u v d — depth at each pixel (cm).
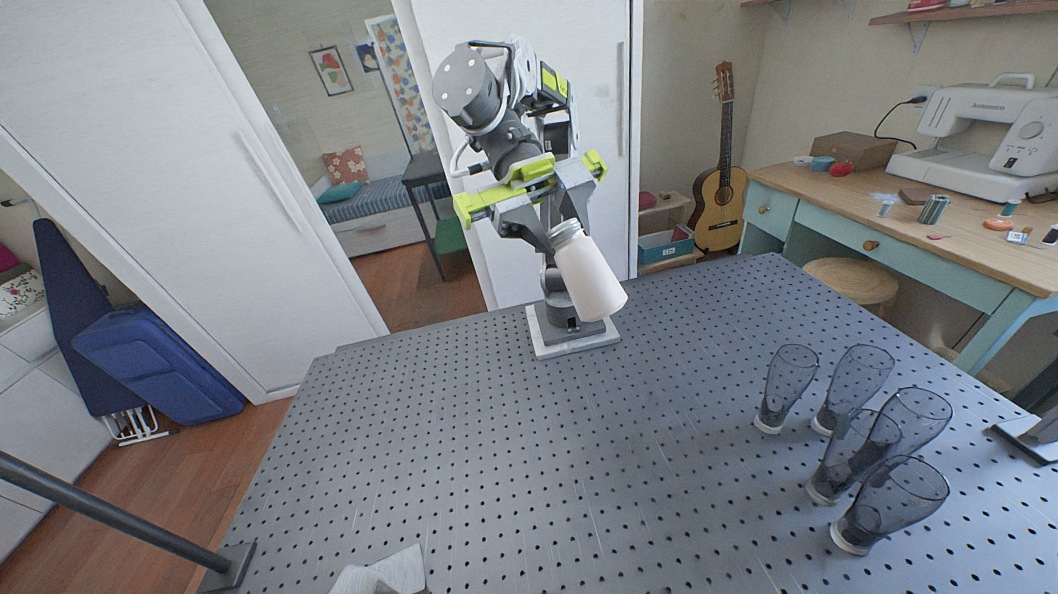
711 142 210.8
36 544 154.1
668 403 61.1
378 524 53.5
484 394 70.3
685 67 184.7
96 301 176.8
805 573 40.2
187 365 170.0
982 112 100.6
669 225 219.5
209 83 115.0
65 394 179.7
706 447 53.8
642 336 75.1
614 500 50.2
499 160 38.4
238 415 196.7
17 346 166.6
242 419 193.6
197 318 164.6
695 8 170.0
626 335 76.3
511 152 37.7
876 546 41.0
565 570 44.7
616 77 132.6
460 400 70.2
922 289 139.0
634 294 87.1
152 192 131.1
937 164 111.1
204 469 170.6
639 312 81.5
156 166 126.4
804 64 164.8
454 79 33.8
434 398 71.8
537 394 67.9
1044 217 91.7
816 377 59.9
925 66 121.6
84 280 175.0
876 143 128.8
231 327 170.4
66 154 120.1
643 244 207.0
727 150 189.9
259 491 61.9
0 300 175.3
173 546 44.9
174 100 116.2
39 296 190.4
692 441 55.0
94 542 149.8
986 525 40.6
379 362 84.1
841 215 114.1
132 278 146.9
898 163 121.1
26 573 144.0
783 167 147.5
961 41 111.3
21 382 165.1
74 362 180.7
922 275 97.3
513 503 52.4
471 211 36.4
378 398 74.7
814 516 44.4
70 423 179.0
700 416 58.1
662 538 45.5
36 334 174.2
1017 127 94.0
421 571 47.3
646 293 86.6
